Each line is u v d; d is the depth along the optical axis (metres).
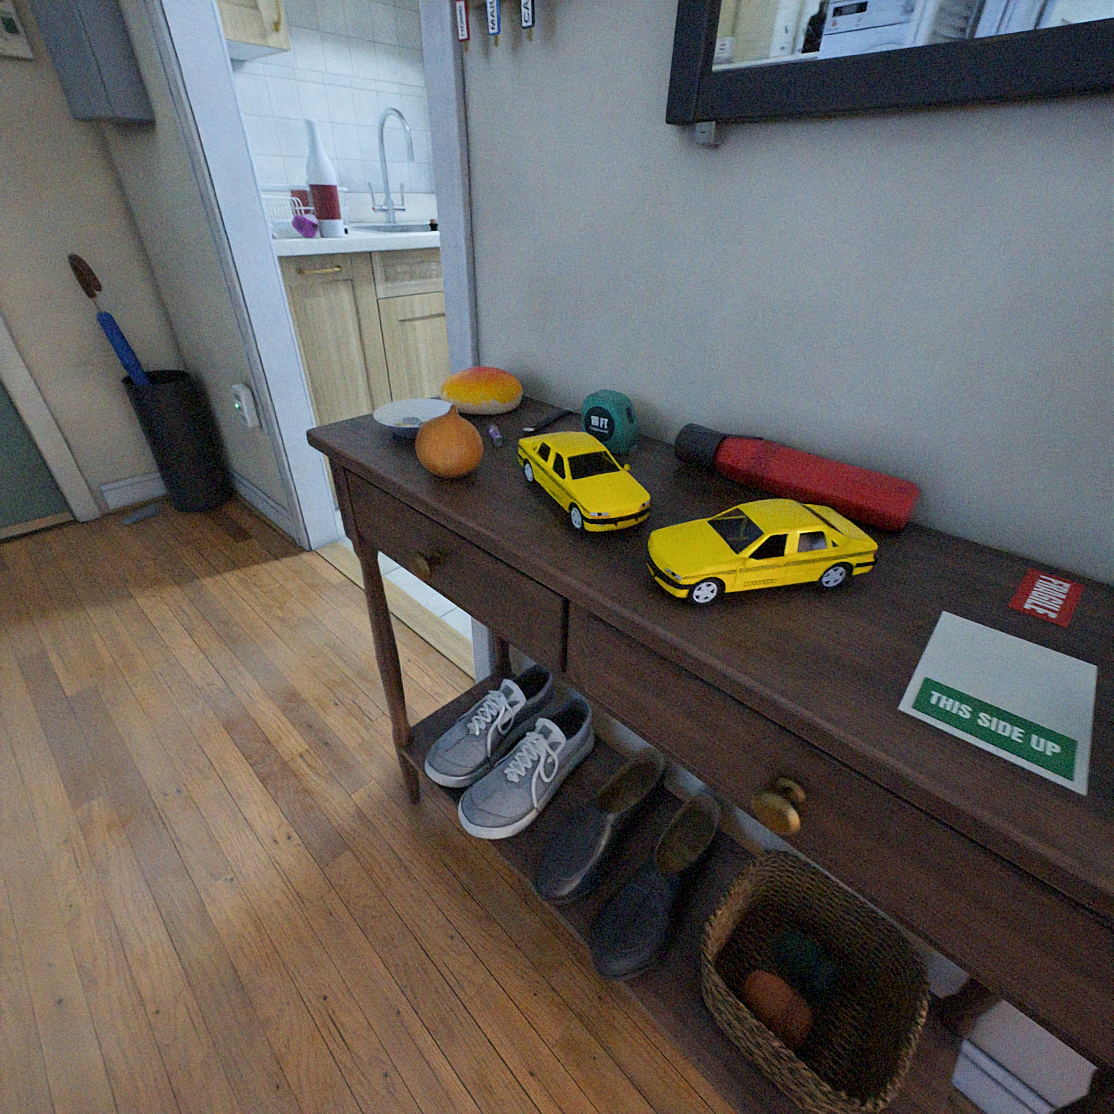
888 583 0.476
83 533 2.050
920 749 0.336
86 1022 0.883
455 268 0.889
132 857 1.088
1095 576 0.498
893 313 0.523
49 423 1.940
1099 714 0.362
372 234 1.914
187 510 2.182
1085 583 0.480
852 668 0.391
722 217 0.595
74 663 1.510
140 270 1.962
